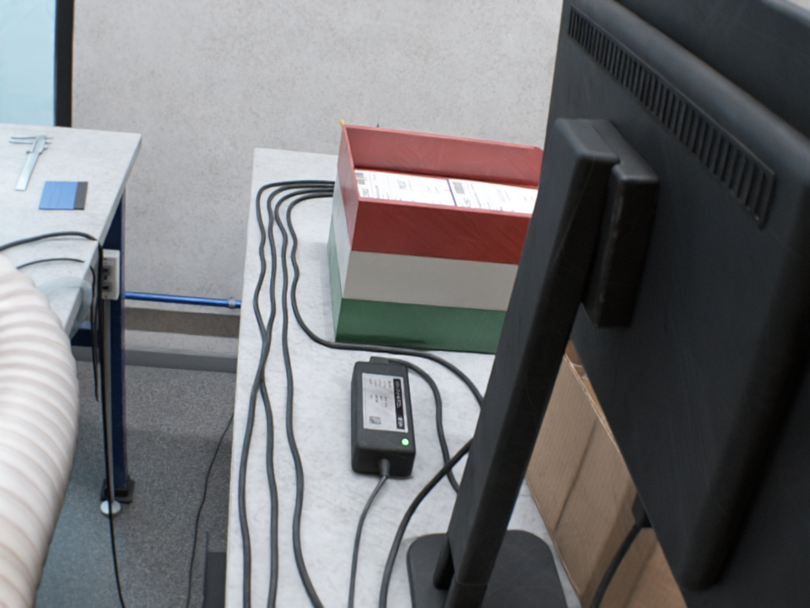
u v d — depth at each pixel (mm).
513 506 607
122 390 1718
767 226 349
